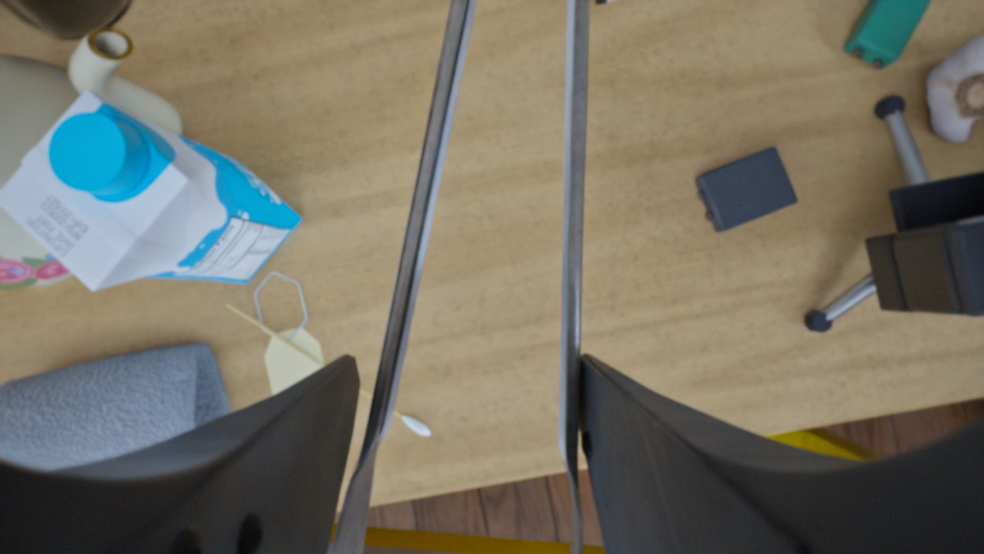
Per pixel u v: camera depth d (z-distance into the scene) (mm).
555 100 363
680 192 357
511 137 364
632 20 362
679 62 360
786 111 356
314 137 370
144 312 371
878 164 352
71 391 332
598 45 363
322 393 109
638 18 362
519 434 357
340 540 127
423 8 369
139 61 377
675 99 359
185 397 329
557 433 356
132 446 328
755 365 352
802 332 351
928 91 338
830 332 350
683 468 78
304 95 371
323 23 372
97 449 330
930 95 335
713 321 354
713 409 352
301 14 373
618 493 108
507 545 435
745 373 352
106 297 373
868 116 353
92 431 326
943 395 346
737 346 353
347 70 370
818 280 352
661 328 355
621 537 107
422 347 362
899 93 353
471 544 433
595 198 360
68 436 326
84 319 373
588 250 359
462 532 1108
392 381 148
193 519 63
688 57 360
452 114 149
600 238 359
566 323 147
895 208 305
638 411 95
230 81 374
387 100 368
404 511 1115
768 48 358
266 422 86
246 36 374
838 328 350
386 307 364
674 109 359
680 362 354
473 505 1109
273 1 374
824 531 50
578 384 130
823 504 50
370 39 370
